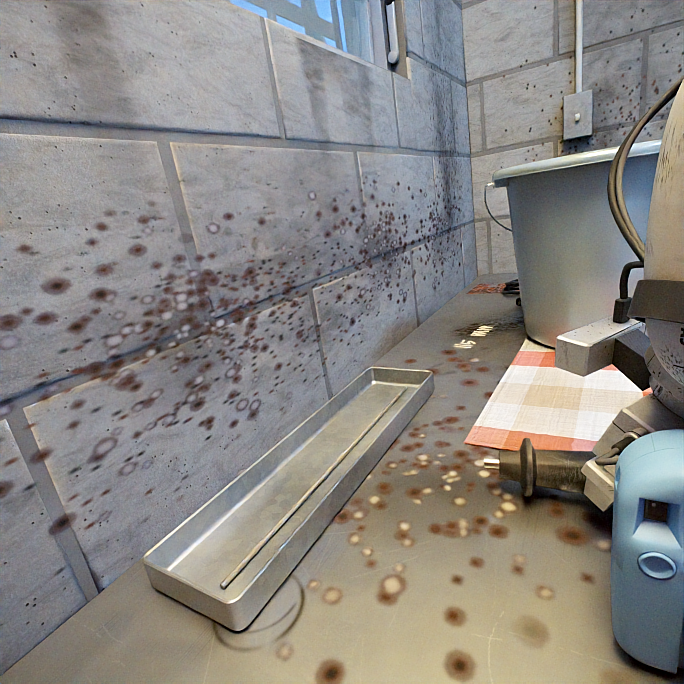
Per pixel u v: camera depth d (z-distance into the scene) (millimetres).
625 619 218
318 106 647
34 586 339
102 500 383
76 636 297
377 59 941
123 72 389
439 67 1091
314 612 287
